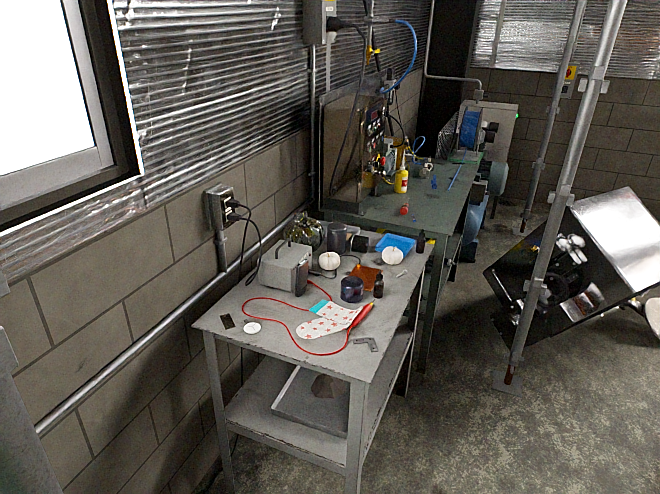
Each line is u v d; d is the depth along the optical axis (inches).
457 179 98.88
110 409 48.67
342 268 65.07
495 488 70.41
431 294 82.75
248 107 61.41
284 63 67.97
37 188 38.44
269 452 75.14
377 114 78.14
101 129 43.12
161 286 52.30
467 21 149.33
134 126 43.91
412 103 153.07
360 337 51.83
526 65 154.17
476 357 96.36
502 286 101.96
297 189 81.49
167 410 58.39
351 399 49.09
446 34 153.45
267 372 68.93
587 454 76.09
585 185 163.59
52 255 38.40
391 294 59.56
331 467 56.28
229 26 54.09
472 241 128.37
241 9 55.57
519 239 145.13
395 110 134.11
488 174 119.59
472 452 75.96
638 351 99.13
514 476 72.26
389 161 94.87
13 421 15.48
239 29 56.02
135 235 46.84
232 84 57.00
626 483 71.61
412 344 79.81
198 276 58.68
